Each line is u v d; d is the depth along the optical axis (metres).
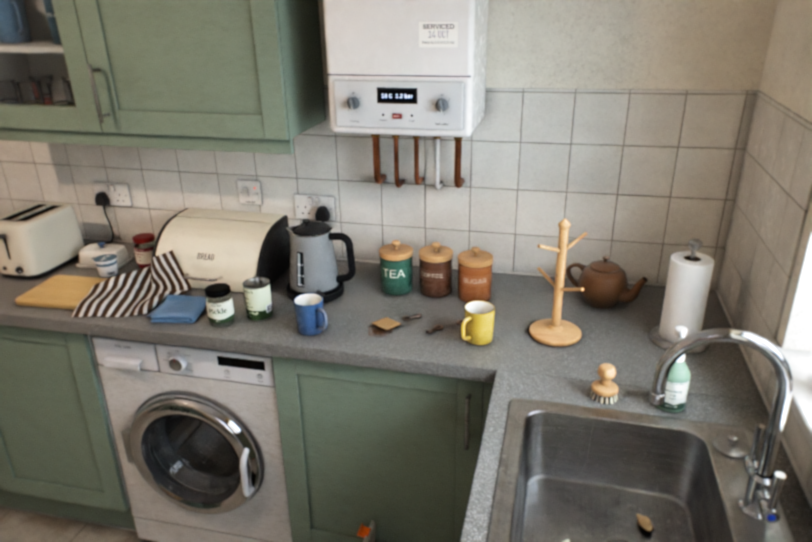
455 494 1.884
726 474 1.280
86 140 2.038
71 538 2.360
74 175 2.455
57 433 2.196
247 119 1.854
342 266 2.260
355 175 2.178
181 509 2.212
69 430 2.176
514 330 1.821
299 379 1.858
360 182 2.184
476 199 2.108
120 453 2.176
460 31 1.642
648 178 1.953
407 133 1.781
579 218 2.051
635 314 1.896
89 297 2.023
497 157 2.038
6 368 2.130
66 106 1.988
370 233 2.250
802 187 1.388
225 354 1.896
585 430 1.466
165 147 1.980
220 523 2.193
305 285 1.984
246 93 1.832
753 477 1.161
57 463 2.256
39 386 2.127
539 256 2.133
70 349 2.018
